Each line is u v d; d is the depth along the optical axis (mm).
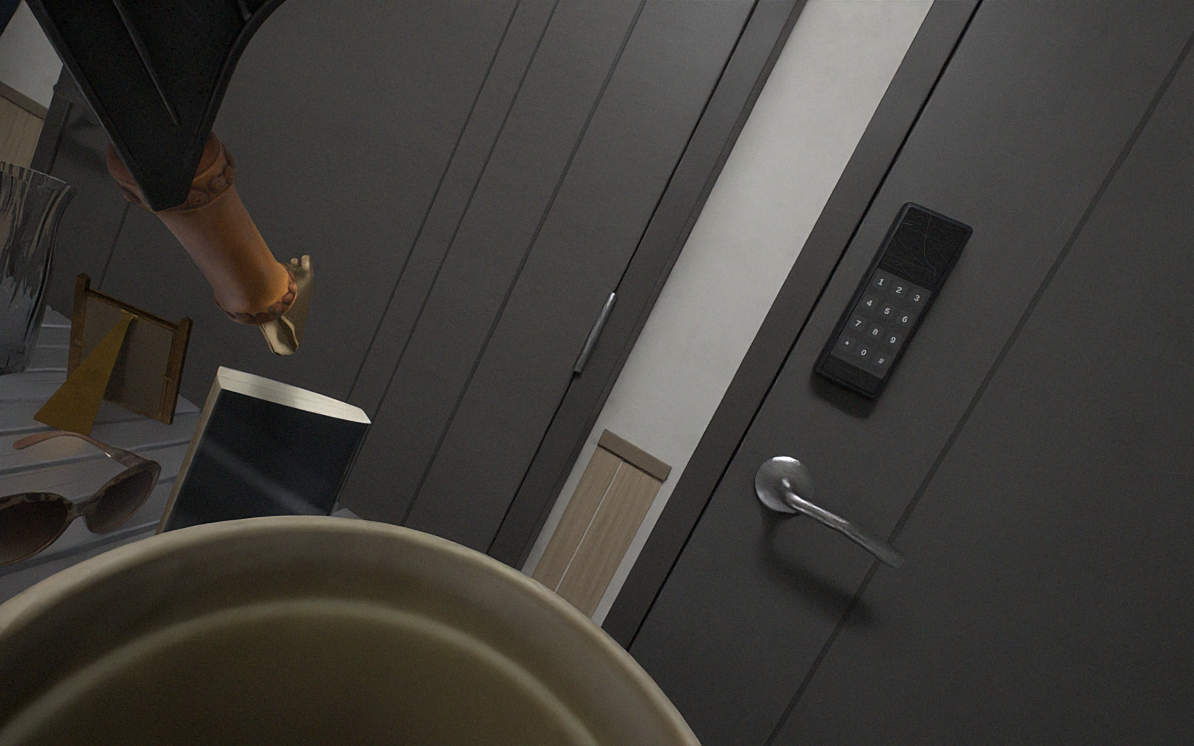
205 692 234
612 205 698
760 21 645
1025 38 580
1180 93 547
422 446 774
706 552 675
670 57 676
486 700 285
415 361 775
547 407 725
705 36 665
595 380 703
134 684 206
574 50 708
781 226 693
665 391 735
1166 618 557
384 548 275
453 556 287
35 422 555
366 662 278
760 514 657
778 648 655
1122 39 558
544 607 288
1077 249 571
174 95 224
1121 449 564
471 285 751
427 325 769
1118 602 567
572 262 713
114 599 190
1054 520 580
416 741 284
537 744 274
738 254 707
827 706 641
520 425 735
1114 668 569
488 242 743
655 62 681
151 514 515
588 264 707
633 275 688
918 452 613
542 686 284
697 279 721
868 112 666
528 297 729
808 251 635
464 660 288
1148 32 553
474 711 285
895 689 622
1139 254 558
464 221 752
